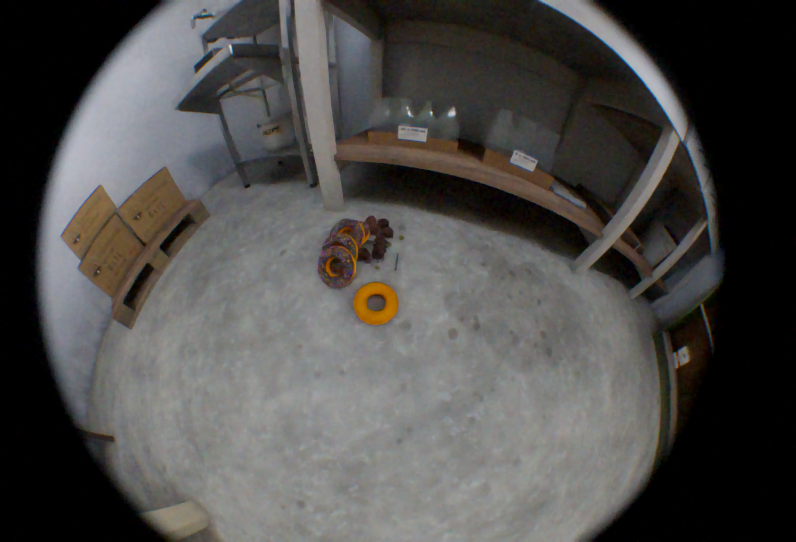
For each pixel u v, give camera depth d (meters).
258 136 0.982
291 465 0.184
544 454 0.148
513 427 0.219
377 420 0.262
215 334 0.338
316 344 0.354
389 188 0.743
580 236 0.637
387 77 0.585
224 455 0.154
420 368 0.326
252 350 0.330
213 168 0.947
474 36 0.269
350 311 0.404
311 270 0.474
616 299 0.368
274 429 0.229
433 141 0.489
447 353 0.343
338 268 0.446
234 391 0.262
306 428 0.242
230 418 0.219
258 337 0.351
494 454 0.189
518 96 0.443
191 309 0.372
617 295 0.379
